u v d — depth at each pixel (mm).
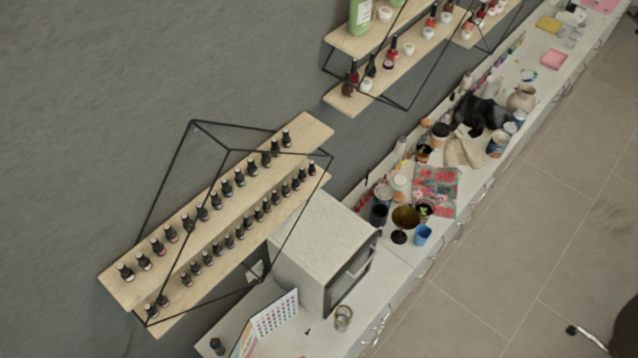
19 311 877
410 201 1987
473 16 1947
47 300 923
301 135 1244
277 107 1194
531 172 3059
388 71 1397
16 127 661
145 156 912
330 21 1155
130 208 966
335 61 1294
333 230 1504
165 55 805
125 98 790
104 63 717
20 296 857
